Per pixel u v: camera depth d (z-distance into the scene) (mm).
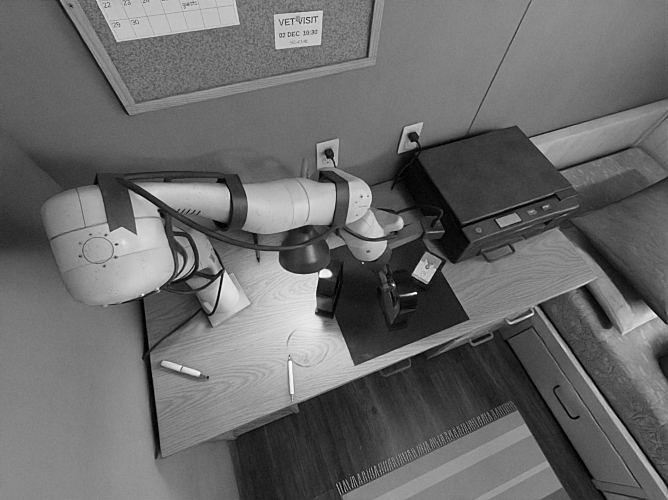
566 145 1470
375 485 1392
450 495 1384
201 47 633
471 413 1544
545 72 1073
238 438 1462
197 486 996
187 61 645
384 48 788
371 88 871
